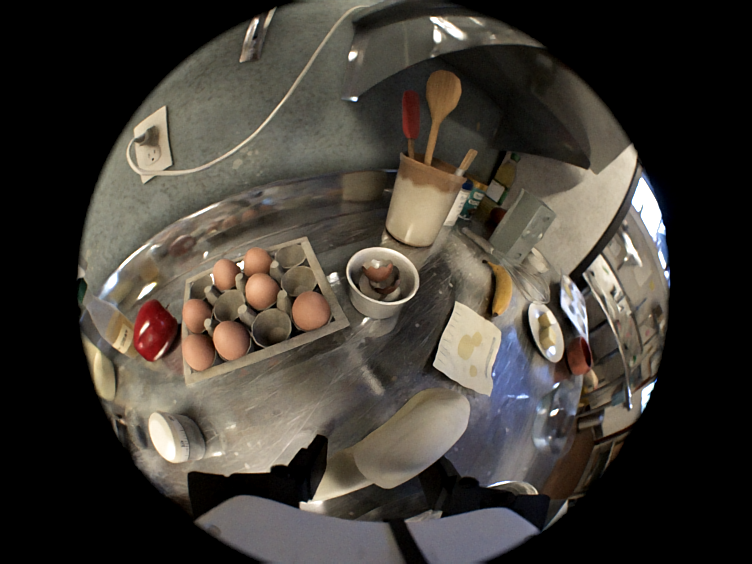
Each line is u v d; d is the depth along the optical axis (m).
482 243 0.361
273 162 0.237
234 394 0.145
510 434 0.154
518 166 0.499
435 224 0.306
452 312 0.270
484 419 0.172
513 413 0.175
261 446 0.119
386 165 0.378
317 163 0.289
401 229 0.327
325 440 0.083
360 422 0.161
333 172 0.290
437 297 0.283
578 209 0.343
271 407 0.151
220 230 0.227
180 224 0.163
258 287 0.175
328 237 0.324
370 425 0.161
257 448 0.116
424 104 0.266
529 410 0.176
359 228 0.356
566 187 0.352
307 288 0.248
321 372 0.188
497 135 0.428
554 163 0.347
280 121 0.183
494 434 0.157
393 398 0.183
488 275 0.346
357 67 0.142
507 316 0.286
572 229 0.402
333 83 0.165
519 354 0.239
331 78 0.154
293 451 0.126
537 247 0.585
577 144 0.141
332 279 0.269
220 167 0.179
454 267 0.336
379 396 0.183
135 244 0.114
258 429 0.130
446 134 0.368
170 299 0.181
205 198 0.196
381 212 0.409
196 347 0.119
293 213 0.303
